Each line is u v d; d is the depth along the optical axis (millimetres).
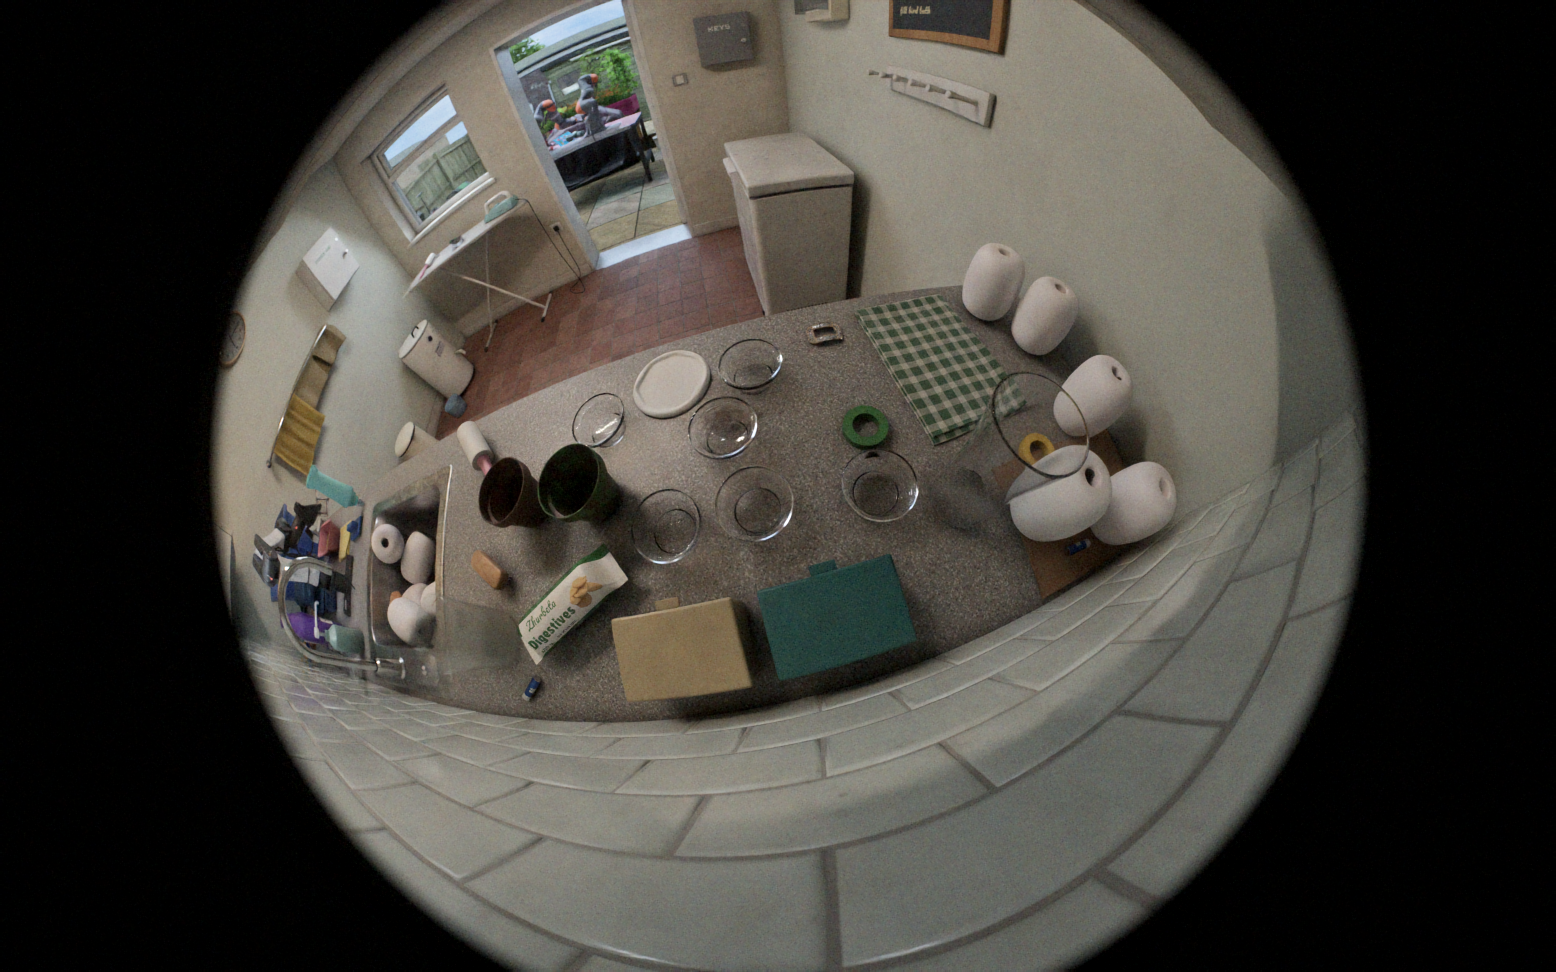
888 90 663
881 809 108
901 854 71
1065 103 246
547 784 149
